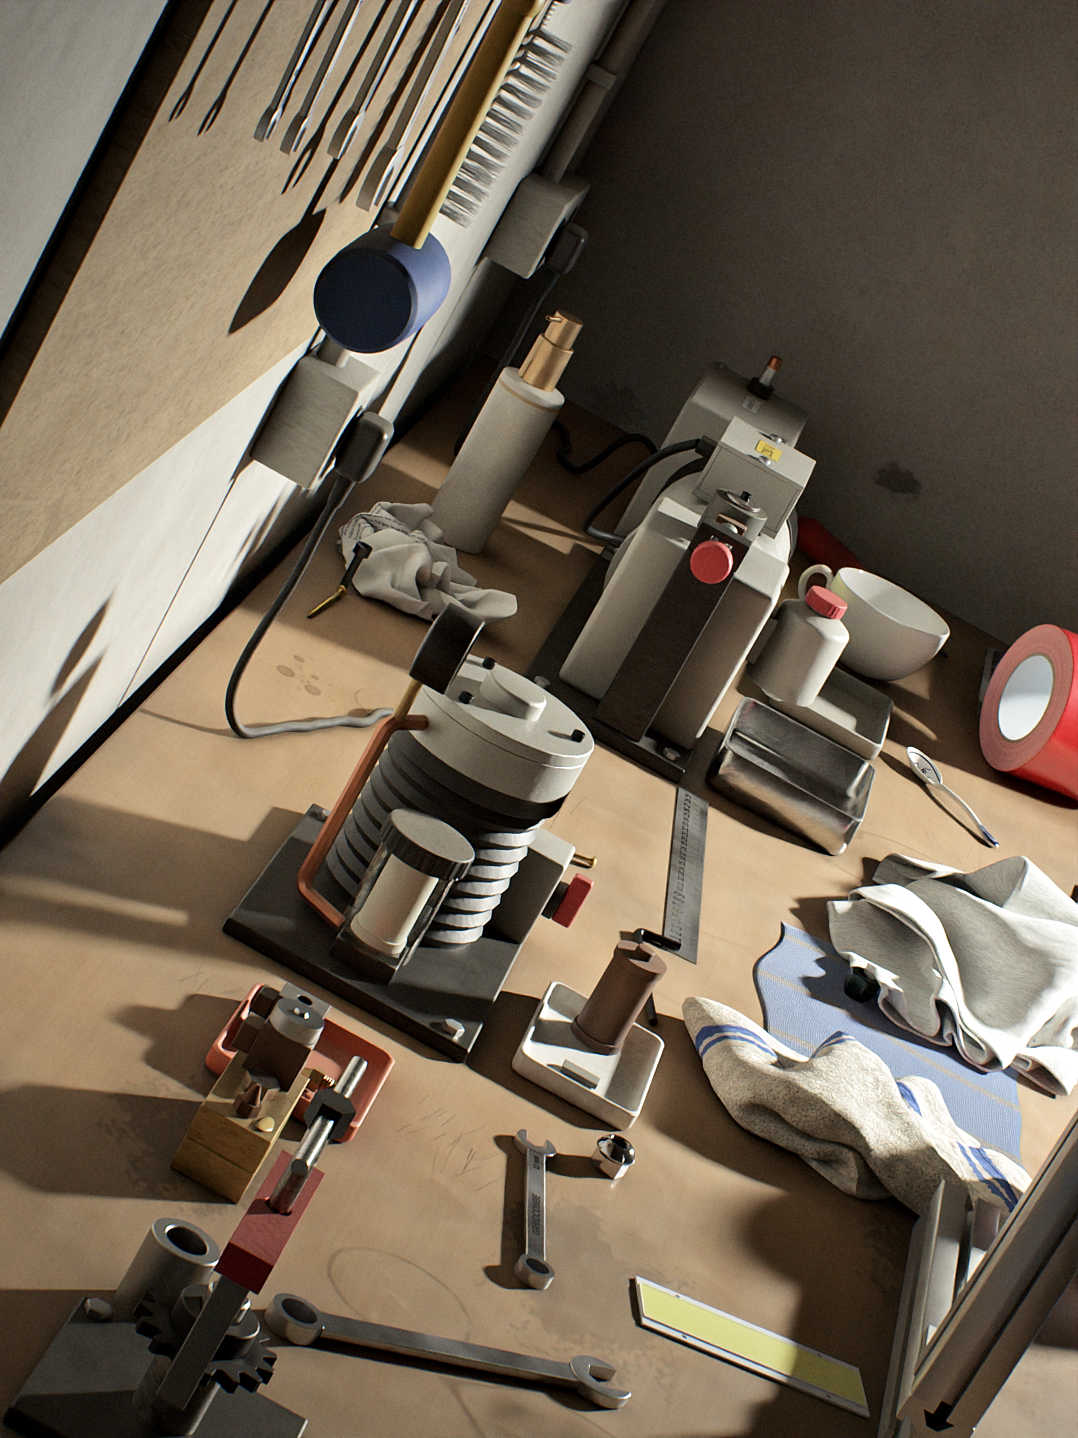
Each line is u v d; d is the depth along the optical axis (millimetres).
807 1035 2484
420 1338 1847
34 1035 1943
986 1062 2598
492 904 2294
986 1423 2096
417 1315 1883
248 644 2418
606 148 3656
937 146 3616
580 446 3510
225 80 1490
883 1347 2119
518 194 3138
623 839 2641
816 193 3642
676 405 3712
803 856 2799
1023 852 3079
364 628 2762
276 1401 1741
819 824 2821
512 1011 2281
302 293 2075
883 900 2710
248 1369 1639
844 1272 2183
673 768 2798
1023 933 2740
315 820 2365
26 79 1218
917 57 3597
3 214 1296
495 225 3142
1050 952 2719
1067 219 3618
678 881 2619
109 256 1456
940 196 3628
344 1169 1986
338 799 2227
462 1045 2176
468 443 3029
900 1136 2321
